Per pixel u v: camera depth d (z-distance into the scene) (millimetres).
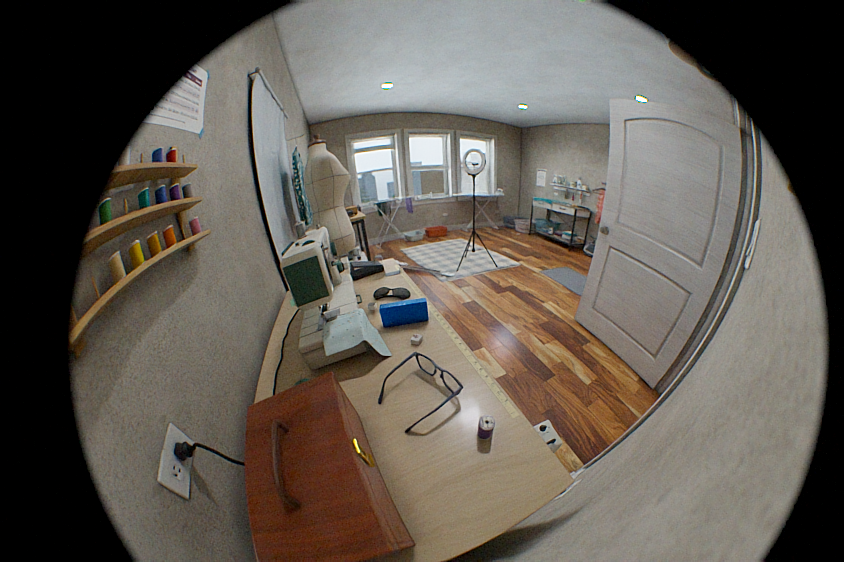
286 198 1022
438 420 403
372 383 473
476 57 834
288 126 912
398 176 3494
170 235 129
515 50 611
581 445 1022
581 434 1072
